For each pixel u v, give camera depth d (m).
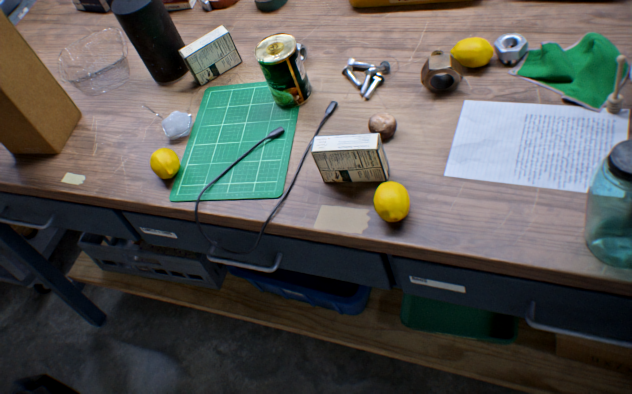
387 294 1.619
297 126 1.176
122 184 1.217
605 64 1.020
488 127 1.039
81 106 1.428
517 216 0.918
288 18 1.412
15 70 1.228
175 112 1.262
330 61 1.270
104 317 2.107
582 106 1.012
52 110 1.318
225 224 1.107
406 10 1.302
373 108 1.147
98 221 1.339
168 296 1.821
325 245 1.057
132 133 1.310
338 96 1.195
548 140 0.988
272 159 1.135
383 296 1.618
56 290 1.924
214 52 1.306
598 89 1.015
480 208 0.945
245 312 1.709
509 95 1.071
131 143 1.290
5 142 1.346
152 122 1.315
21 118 1.257
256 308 1.707
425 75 1.096
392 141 1.081
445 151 1.033
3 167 1.365
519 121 1.028
